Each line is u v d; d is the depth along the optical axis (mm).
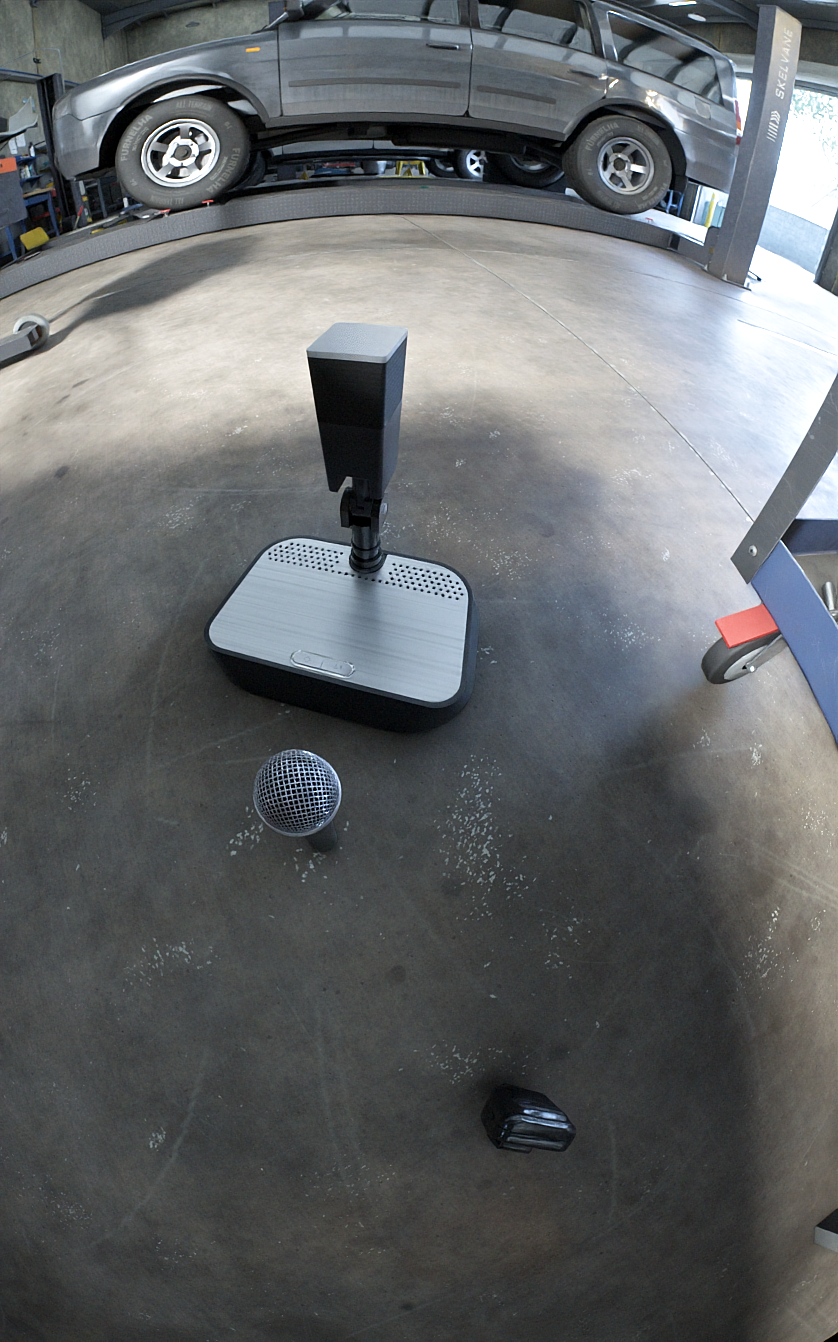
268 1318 119
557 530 590
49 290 1712
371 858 382
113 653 486
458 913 356
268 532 582
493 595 530
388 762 428
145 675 472
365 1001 317
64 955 315
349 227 1870
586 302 1190
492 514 603
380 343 292
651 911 348
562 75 1378
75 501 633
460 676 423
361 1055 291
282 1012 309
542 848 385
